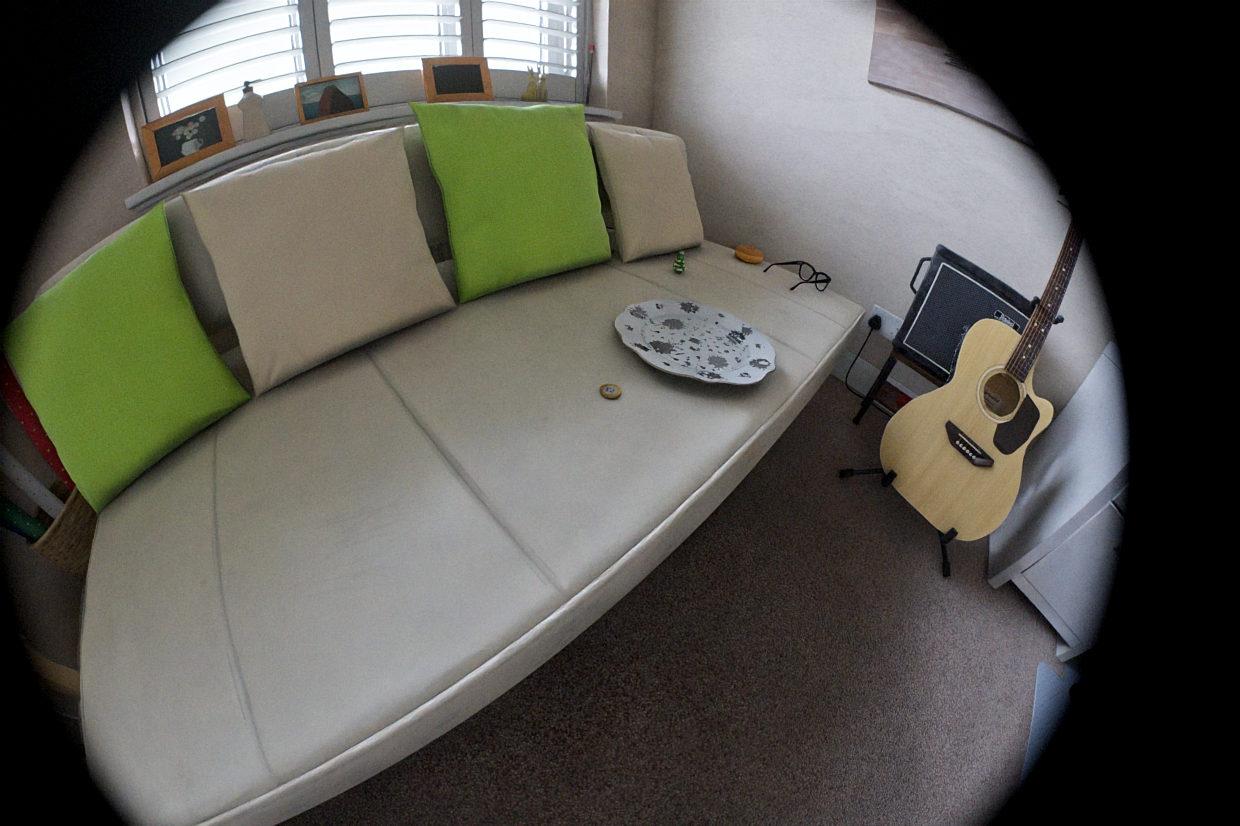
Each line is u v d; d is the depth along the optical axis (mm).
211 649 216
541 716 495
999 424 432
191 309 357
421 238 524
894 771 333
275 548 296
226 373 419
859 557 659
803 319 659
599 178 777
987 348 432
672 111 1045
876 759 361
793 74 630
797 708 466
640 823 367
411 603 271
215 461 384
